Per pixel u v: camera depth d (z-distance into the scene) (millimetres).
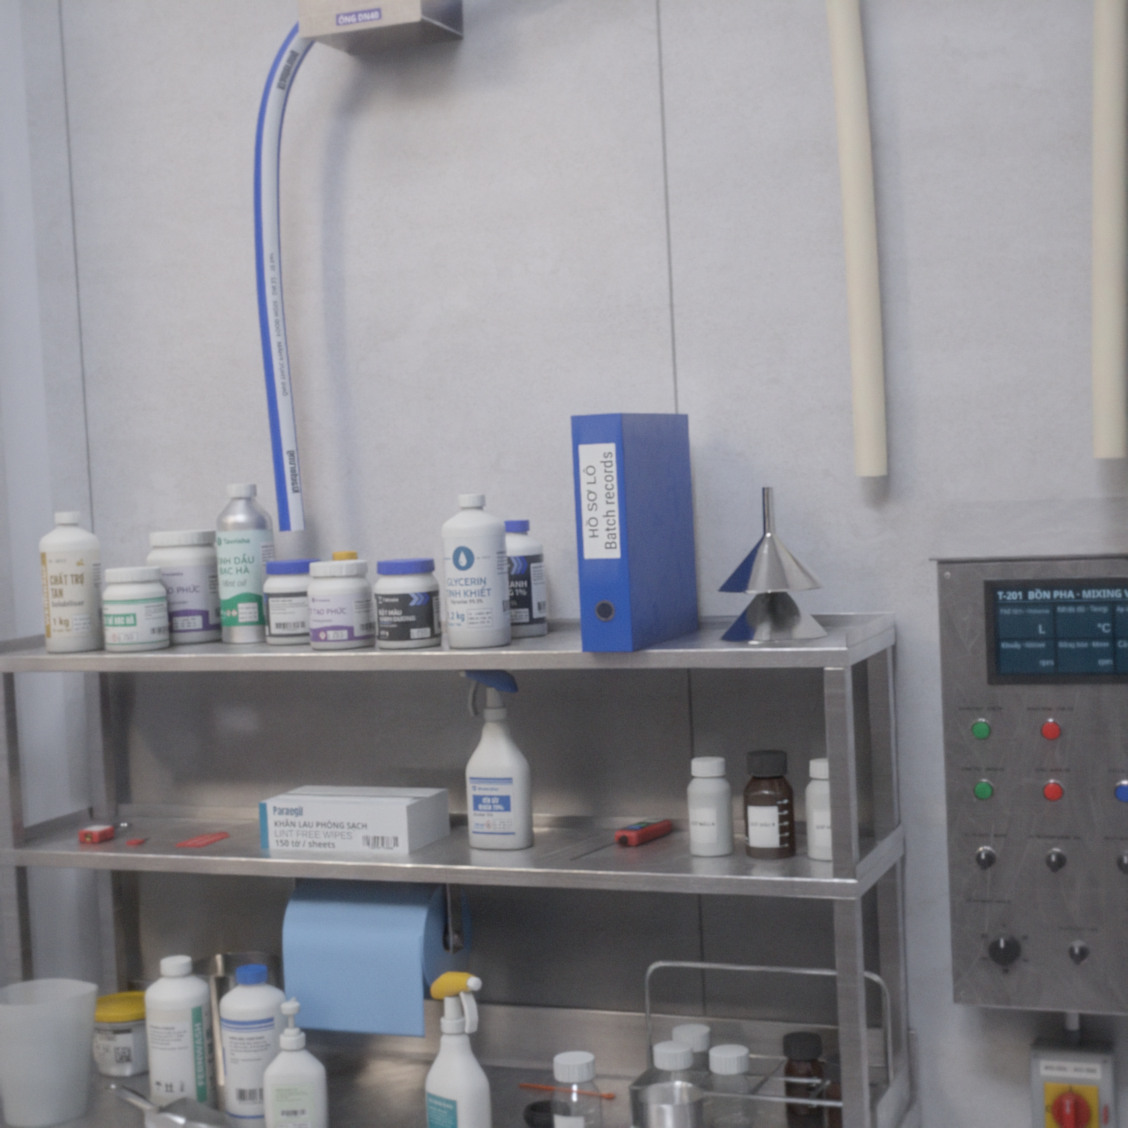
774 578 2571
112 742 3207
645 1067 2894
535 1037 2959
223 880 3171
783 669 2787
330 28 2823
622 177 2828
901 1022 2705
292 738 3103
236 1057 2723
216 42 3068
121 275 3165
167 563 2980
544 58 2861
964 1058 2726
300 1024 2821
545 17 2856
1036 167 2605
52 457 3241
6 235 3220
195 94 3089
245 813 3121
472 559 2668
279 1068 2649
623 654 2559
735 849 2692
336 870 2747
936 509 2688
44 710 3267
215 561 3012
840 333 2722
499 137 2896
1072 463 2614
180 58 3095
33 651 3002
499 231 2907
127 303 3164
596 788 2910
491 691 2776
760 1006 2835
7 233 3220
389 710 3033
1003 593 2497
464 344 2941
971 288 2649
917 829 2729
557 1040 2945
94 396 3201
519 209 2892
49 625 2944
